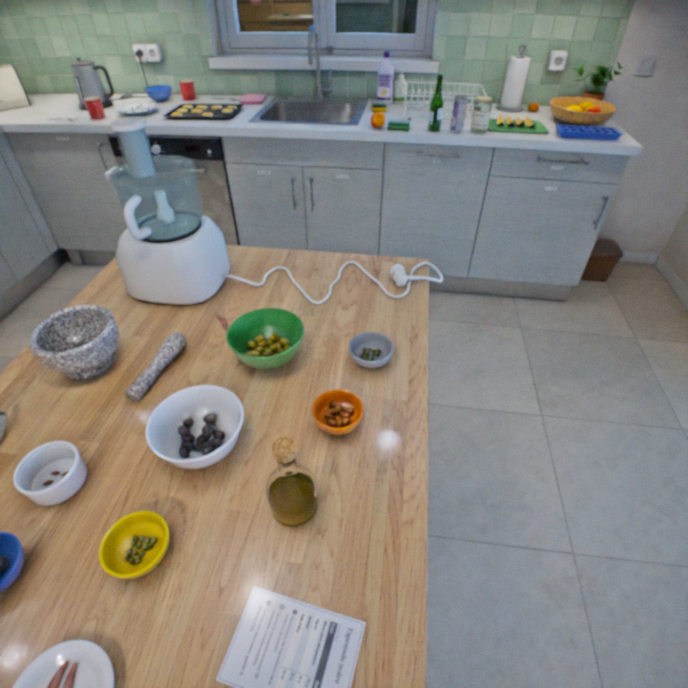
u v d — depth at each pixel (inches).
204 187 89.58
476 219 86.33
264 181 87.40
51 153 89.59
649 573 55.05
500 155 77.63
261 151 83.40
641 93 86.61
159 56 93.19
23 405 30.58
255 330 34.88
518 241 88.11
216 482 26.12
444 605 52.79
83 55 96.46
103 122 83.48
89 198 95.64
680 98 86.04
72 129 83.87
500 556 57.09
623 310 96.20
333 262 44.44
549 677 47.08
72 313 33.14
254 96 93.79
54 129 84.35
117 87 100.31
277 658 19.44
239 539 23.56
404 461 27.16
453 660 48.49
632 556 56.72
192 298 38.37
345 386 31.86
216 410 28.98
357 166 82.74
